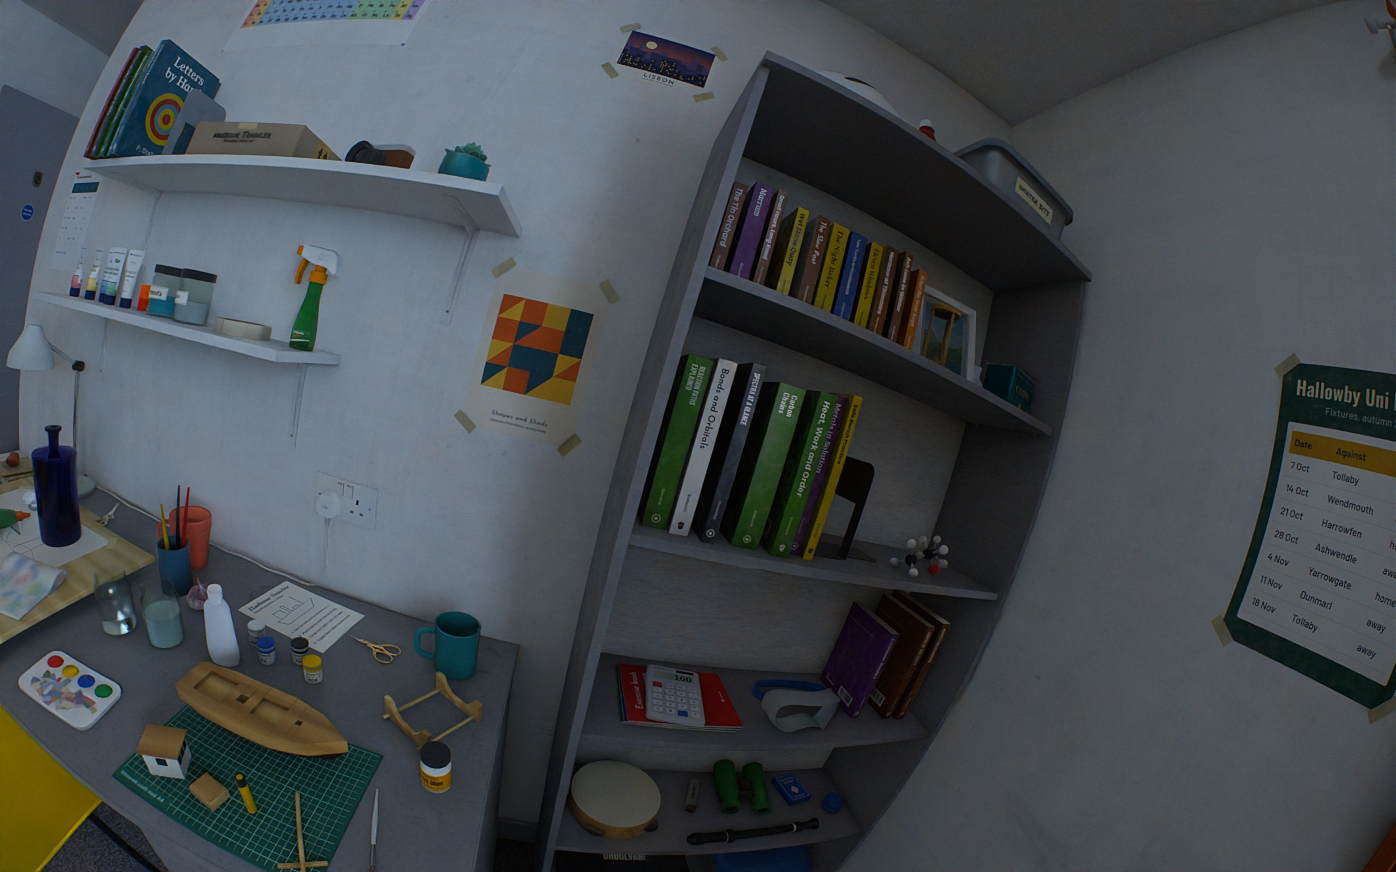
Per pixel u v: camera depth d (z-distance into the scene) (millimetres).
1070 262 606
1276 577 258
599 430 785
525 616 815
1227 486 360
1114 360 592
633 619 828
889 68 760
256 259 565
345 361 657
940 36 668
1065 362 669
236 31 391
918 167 567
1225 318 370
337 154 568
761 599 879
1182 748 311
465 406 725
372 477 705
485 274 691
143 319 371
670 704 678
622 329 762
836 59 733
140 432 534
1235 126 271
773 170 729
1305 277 221
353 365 662
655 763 910
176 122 321
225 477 619
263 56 444
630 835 684
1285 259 249
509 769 872
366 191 513
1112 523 554
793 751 994
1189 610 380
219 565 571
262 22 410
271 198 547
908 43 734
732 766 925
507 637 815
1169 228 459
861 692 780
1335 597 164
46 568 214
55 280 348
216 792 221
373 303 651
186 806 187
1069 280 664
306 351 553
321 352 602
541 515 789
